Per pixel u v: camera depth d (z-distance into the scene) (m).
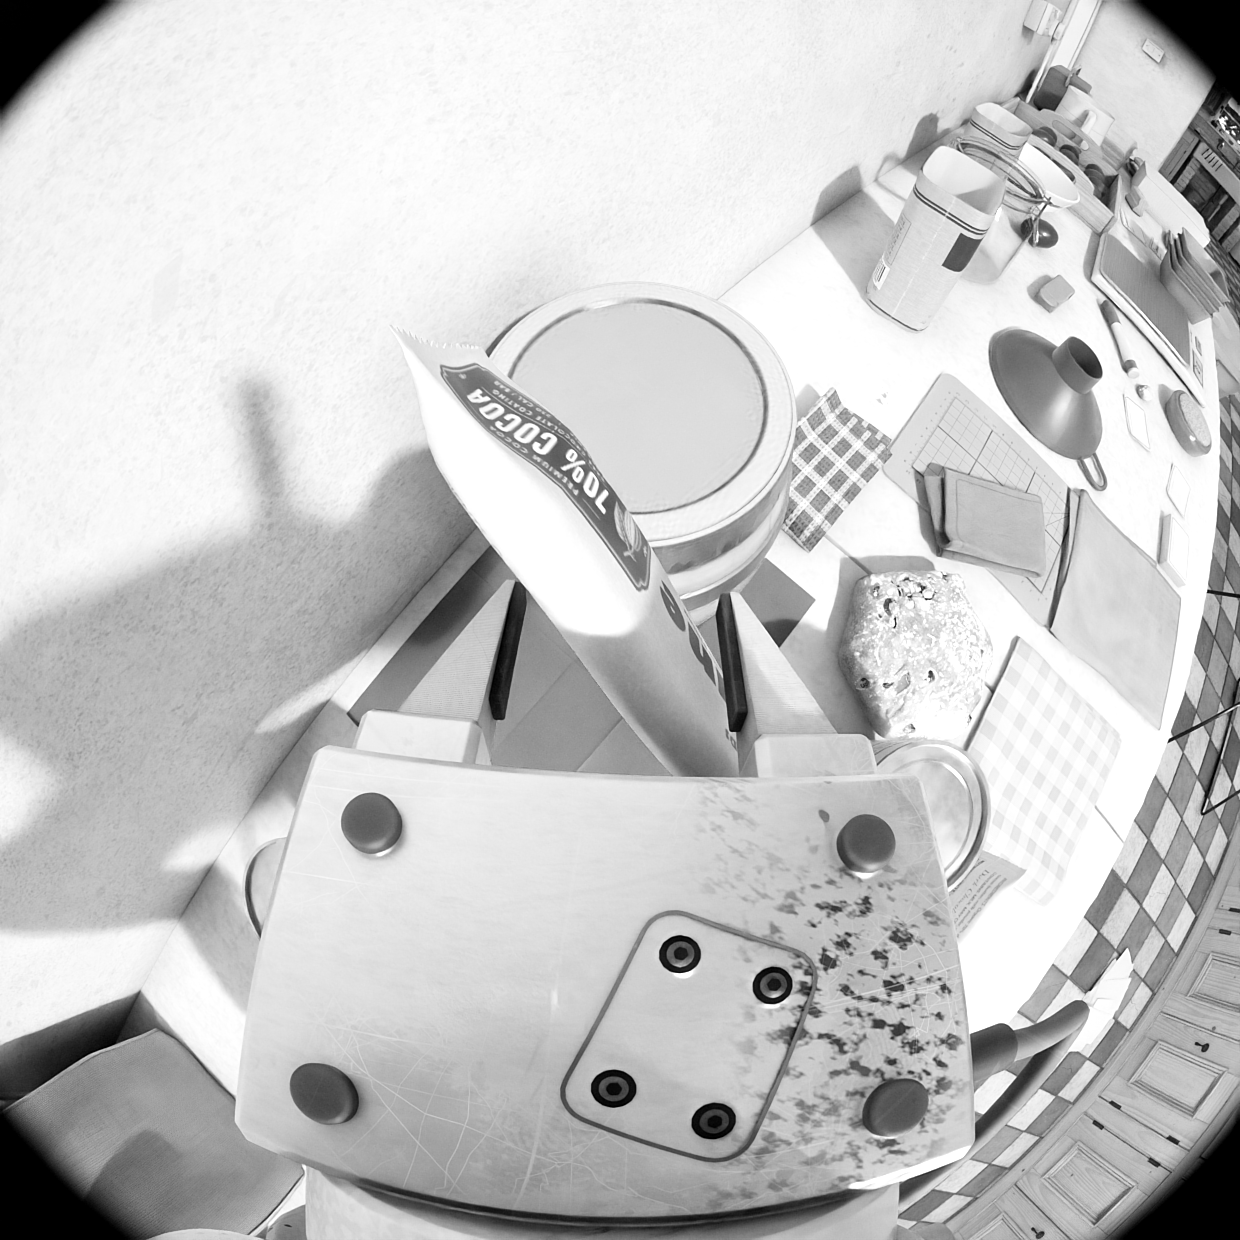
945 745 0.211
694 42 0.145
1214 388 0.386
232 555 0.184
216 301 0.108
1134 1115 0.480
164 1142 0.144
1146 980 0.843
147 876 0.232
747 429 0.184
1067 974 0.898
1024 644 0.323
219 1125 0.208
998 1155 0.746
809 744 0.077
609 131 0.171
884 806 0.051
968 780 0.211
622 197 0.215
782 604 0.337
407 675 0.333
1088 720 0.308
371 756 0.053
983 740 0.309
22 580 0.092
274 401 0.155
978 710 0.320
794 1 0.140
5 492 0.074
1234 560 1.118
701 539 0.177
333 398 0.179
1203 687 1.037
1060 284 0.383
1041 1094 0.796
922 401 0.368
